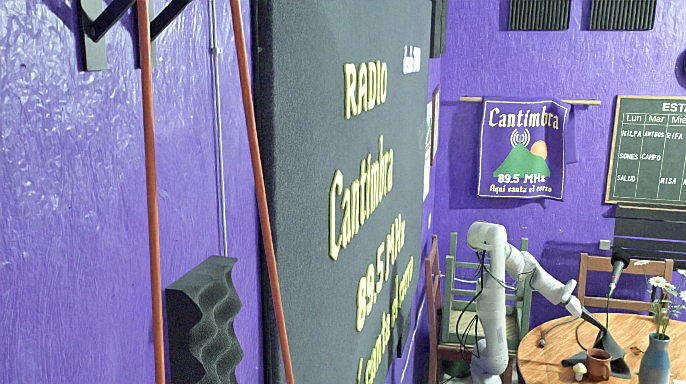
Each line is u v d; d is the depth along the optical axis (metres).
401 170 1.873
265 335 0.822
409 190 2.104
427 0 2.248
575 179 3.211
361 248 1.335
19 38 0.369
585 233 3.263
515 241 3.369
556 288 2.010
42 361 0.407
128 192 0.492
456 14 3.168
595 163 3.166
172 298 0.560
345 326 1.228
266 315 0.807
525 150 3.160
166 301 0.563
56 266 0.415
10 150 0.368
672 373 2.029
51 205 0.406
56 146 0.407
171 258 0.568
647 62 2.994
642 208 3.095
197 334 0.575
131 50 0.483
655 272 2.789
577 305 2.016
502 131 3.152
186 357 0.572
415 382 3.074
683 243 2.911
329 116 0.996
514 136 3.148
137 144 0.500
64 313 0.426
